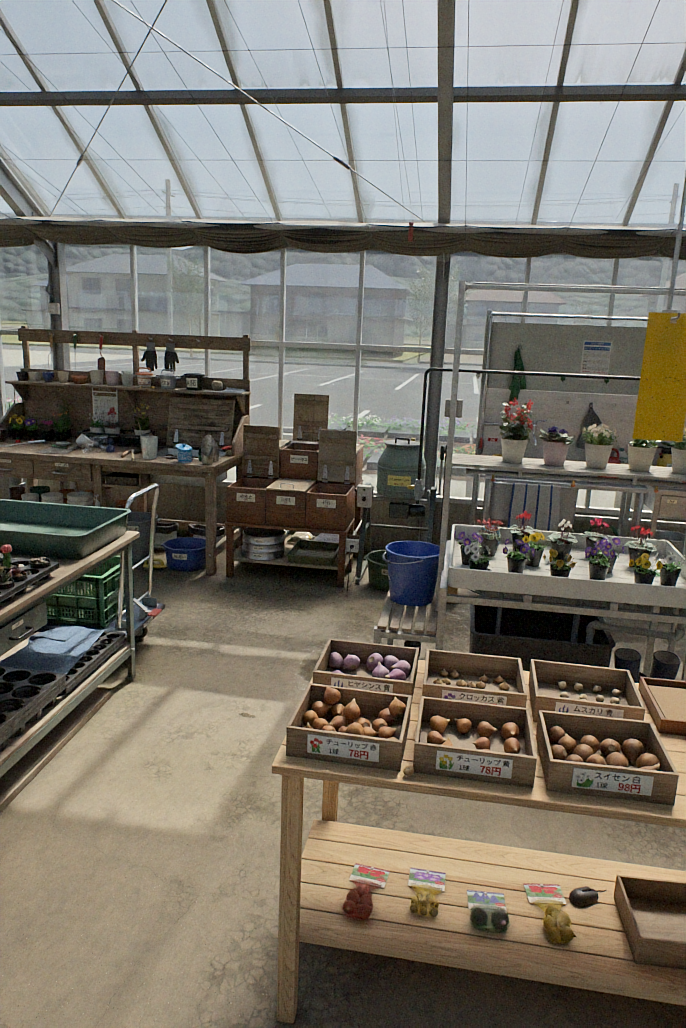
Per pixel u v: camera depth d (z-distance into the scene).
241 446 5.574
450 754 1.665
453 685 2.106
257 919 2.214
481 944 1.903
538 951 1.888
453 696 1.954
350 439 5.243
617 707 1.887
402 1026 1.890
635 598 3.067
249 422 5.735
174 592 4.895
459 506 5.769
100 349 5.732
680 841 2.635
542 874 2.160
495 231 4.694
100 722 3.269
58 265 5.752
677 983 1.809
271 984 1.996
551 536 3.598
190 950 2.095
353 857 2.200
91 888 2.310
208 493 5.116
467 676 2.165
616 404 5.195
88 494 5.494
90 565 3.072
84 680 3.220
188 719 3.323
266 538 5.167
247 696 3.552
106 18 3.913
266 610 4.645
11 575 2.668
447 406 3.536
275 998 1.955
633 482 3.320
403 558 3.462
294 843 1.759
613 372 5.219
